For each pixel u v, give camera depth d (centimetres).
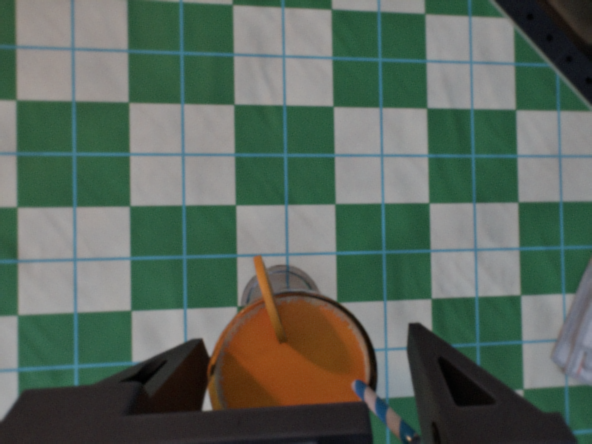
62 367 26.7
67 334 26.8
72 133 27.1
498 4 31.0
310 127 29.0
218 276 28.0
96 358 27.0
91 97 27.2
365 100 29.5
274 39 28.8
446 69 30.3
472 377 11.1
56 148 26.9
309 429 7.7
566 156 31.3
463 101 30.4
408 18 30.0
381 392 29.2
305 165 28.9
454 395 12.1
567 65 31.6
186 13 28.1
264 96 28.6
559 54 31.5
